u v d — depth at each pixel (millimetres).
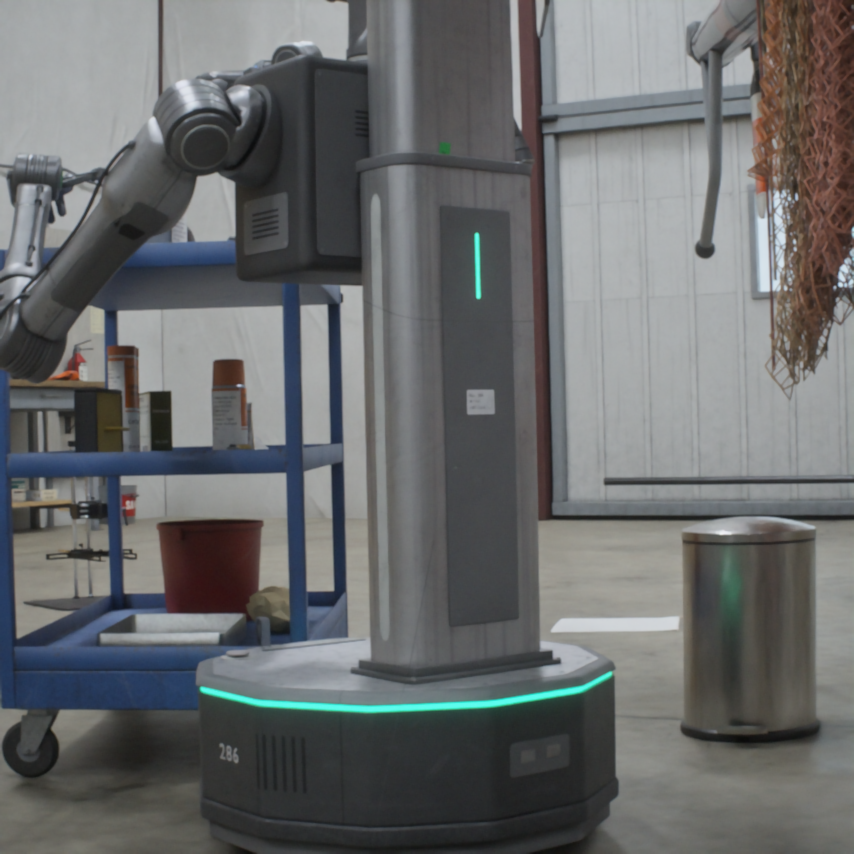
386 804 2004
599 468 10114
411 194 2101
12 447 10266
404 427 2100
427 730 2012
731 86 9610
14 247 2447
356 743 2009
